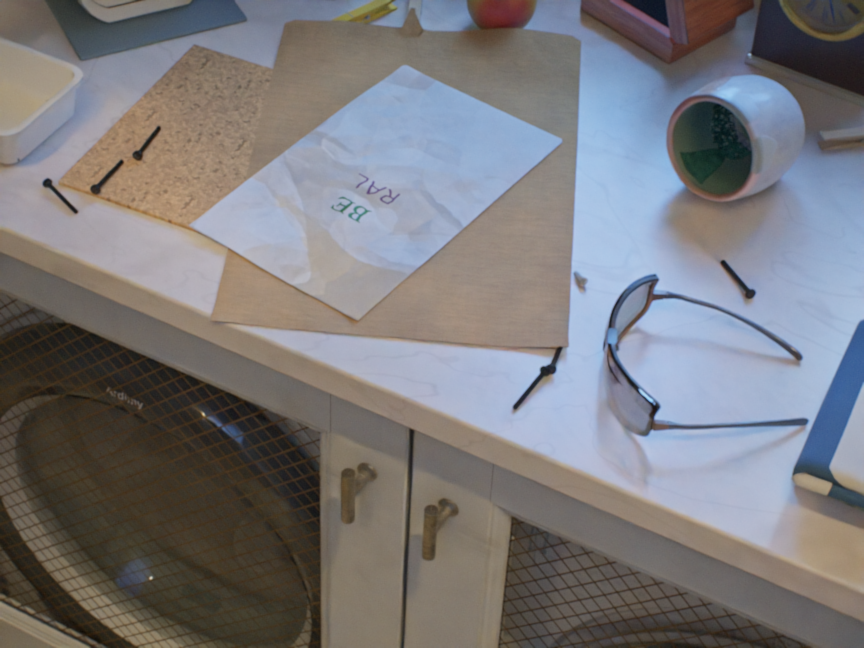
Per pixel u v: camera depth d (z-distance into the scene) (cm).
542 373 126.4
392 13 158.5
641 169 144.2
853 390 121.3
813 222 140.3
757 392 126.8
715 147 144.2
